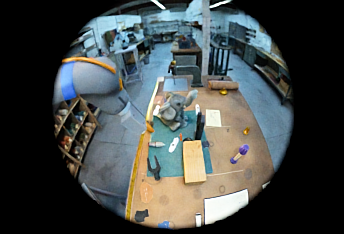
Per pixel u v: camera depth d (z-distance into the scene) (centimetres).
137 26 416.0
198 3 157.3
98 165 129.6
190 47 213.5
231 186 40.6
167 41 735.2
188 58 224.6
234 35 415.1
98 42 215.9
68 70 15.0
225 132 64.8
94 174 117.4
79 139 138.2
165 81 114.9
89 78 19.1
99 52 194.8
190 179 39.6
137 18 434.8
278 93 222.7
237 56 439.1
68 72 15.0
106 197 94.4
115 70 25.5
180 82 111.1
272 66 266.9
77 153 124.8
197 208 35.3
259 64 309.5
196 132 57.5
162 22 630.5
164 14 585.4
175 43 267.0
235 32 391.3
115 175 120.9
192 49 208.4
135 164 54.1
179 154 57.5
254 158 48.6
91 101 25.2
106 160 137.1
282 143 122.1
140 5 402.5
